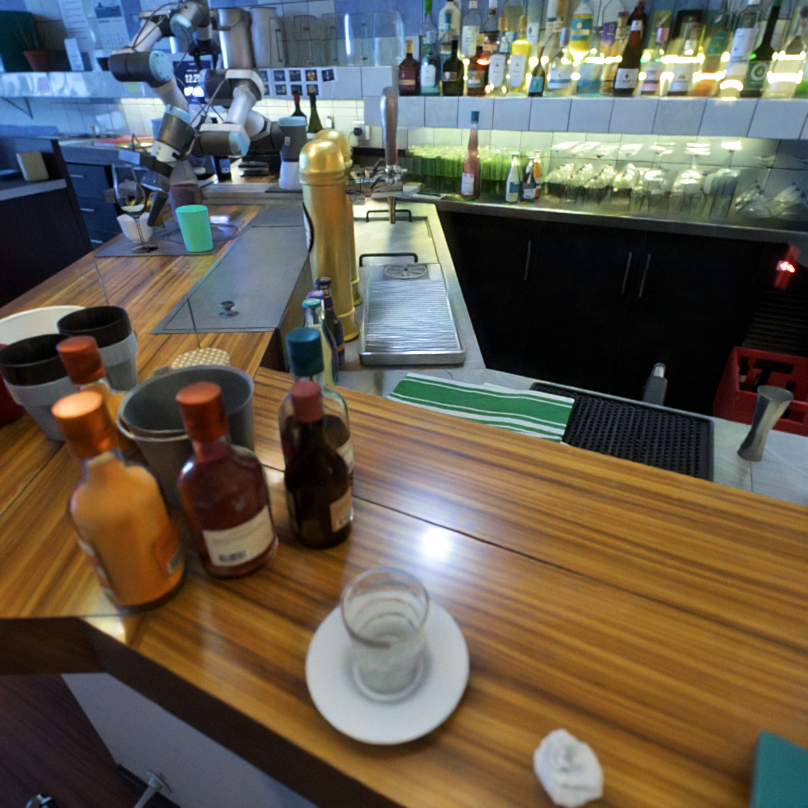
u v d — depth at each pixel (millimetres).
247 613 448
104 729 1079
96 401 375
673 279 2034
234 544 449
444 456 623
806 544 502
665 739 360
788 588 460
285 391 753
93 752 1280
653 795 332
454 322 1184
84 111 3686
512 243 2246
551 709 378
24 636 462
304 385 442
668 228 1940
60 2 3150
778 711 374
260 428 677
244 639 428
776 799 309
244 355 850
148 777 1117
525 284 2308
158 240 1419
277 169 2337
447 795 334
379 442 648
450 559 493
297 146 1703
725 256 1920
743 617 437
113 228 3456
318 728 369
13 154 2516
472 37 2205
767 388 767
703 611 443
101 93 2964
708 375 2149
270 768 411
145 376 797
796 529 518
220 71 1477
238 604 456
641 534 516
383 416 696
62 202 2469
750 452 790
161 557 433
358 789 348
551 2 2035
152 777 1069
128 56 1497
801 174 2128
